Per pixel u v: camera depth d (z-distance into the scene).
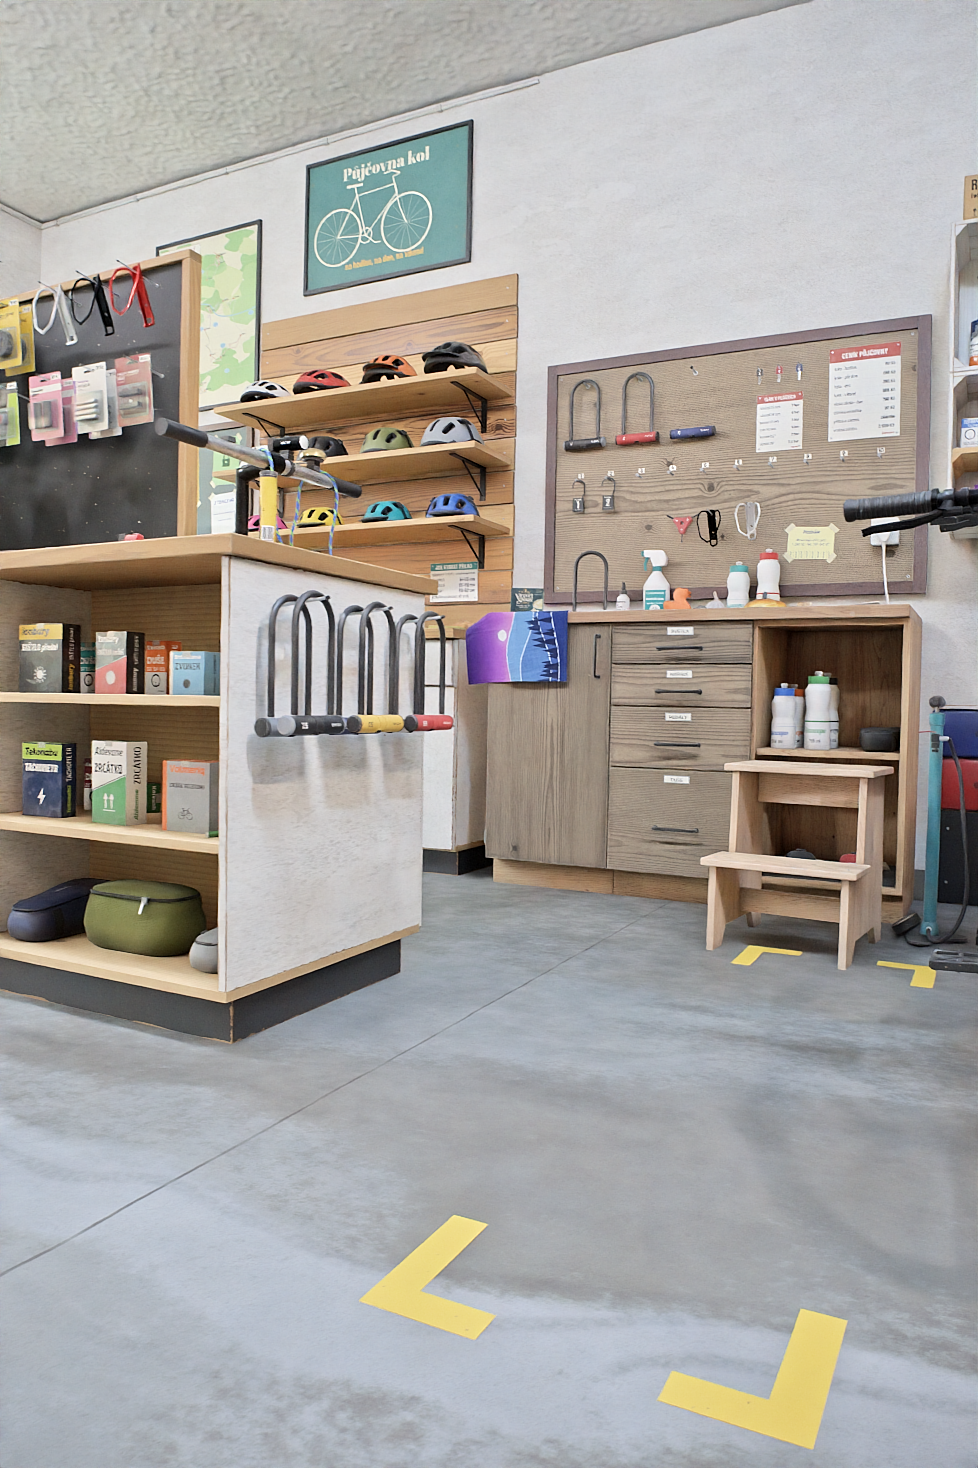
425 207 3.980
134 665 1.926
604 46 3.570
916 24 3.152
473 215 3.895
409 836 2.222
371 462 3.818
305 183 4.234
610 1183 1.273
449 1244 1.119
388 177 4.056
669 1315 0.992
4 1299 0.989
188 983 1.756
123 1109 1.470
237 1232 1.135
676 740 3.070
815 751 2.920
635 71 3.583
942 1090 1.597
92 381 2.148
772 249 3.381
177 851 2.175
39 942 2.019
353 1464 0.783
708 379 3.468
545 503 3.749
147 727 2.208
